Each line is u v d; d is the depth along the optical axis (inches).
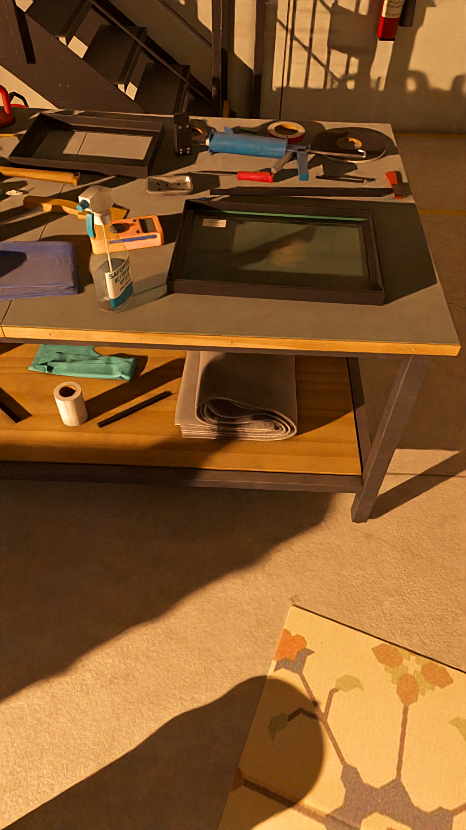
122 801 54.97
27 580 68.76
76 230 58.14
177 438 72.28
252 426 70.81
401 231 59.69
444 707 60.91
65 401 69.39
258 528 74.09
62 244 54.45
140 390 77.49
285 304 51.41
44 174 63.31
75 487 77.42
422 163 140.93
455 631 66.23
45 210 60.32
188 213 59.54
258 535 73.43
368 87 144.00
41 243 54.45
